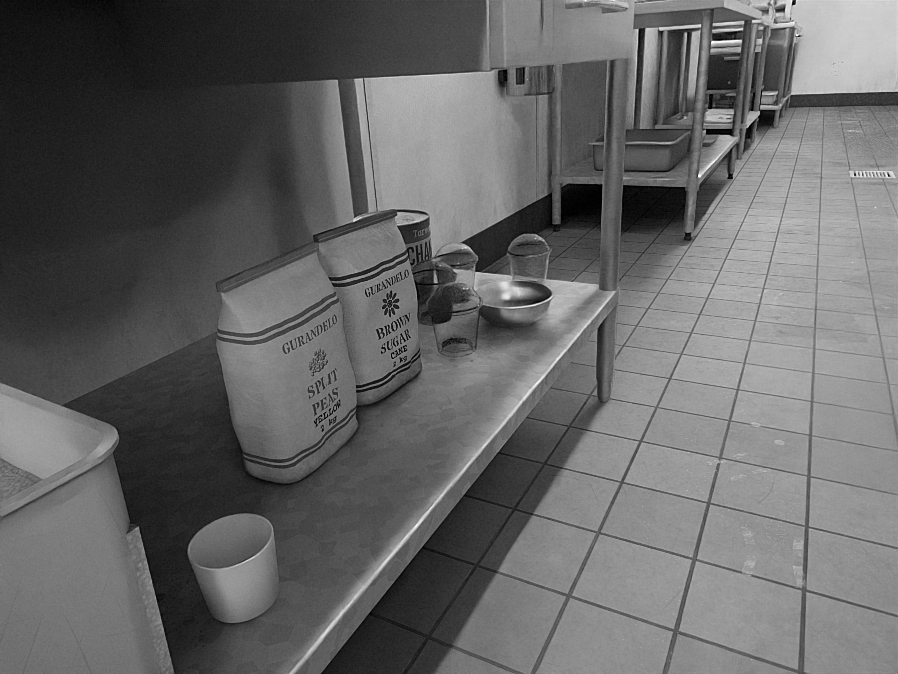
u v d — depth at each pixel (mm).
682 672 819
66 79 1000
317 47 762
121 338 1146
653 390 1506
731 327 1818
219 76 848
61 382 1060
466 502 1161
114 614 452
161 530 716
